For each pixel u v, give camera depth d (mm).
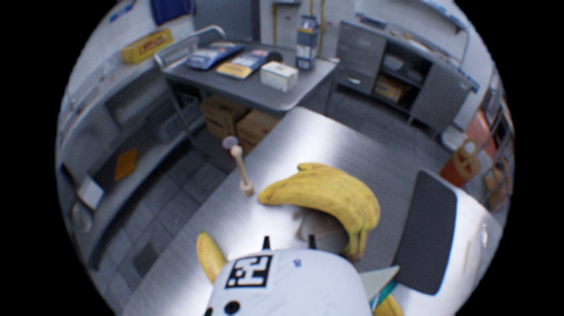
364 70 1597
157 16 900
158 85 1370
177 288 188
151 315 144
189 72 731
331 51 2198
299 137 368
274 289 54
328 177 244
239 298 52
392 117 1801
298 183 227
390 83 1669
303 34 607
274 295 52
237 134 1117
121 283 685
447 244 218
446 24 971
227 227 255
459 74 953
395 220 262
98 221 769
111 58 714
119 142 1214
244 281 59
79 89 573
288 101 574
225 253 230
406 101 1747
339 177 239
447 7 740
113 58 731
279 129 380
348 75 1740
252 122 1001
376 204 218
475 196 1164
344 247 240
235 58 753
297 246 242
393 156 345
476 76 1084
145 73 1178
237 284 59
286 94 598
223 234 248
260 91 608
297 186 225
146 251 901
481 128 1978
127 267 787
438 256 208
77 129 440
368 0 1398
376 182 307
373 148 356
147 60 737
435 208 265
